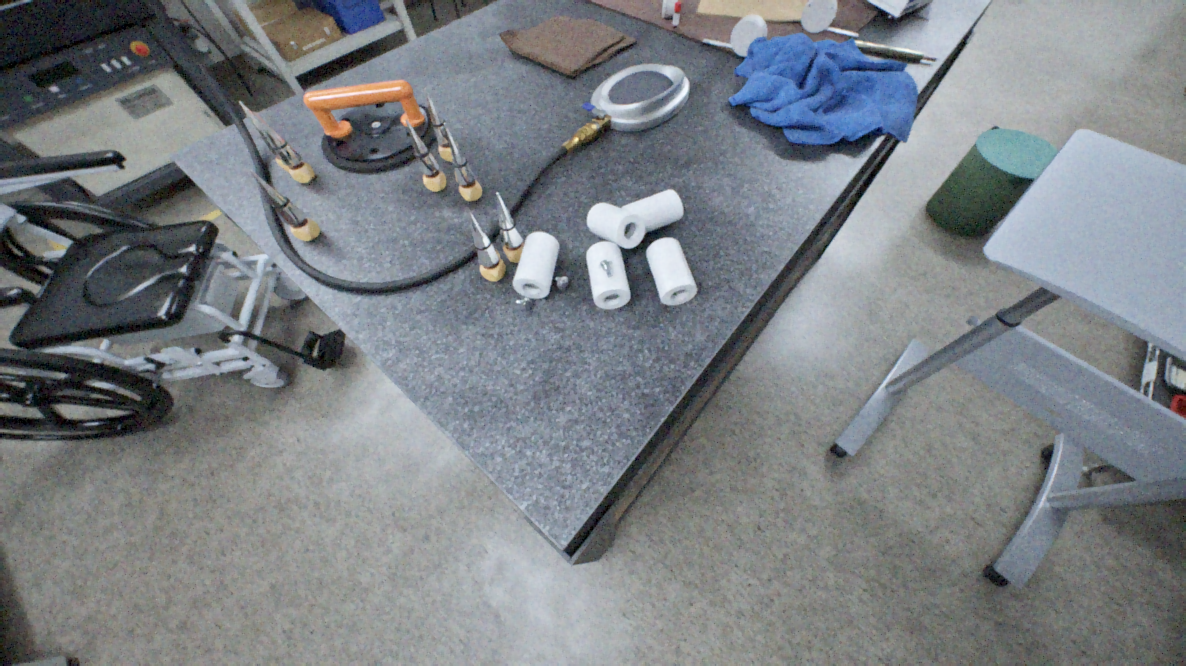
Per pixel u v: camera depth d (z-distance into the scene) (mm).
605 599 1139
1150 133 2181
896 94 711
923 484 1282
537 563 1187
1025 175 1532
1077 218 712
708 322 489
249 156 669
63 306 1116
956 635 1085
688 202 596
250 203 610
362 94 618
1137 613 1104
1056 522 1121
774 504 1259
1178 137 2160
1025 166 1559
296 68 2321
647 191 610
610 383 449
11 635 1117
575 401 439
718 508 1256
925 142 2171
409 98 639
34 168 1097
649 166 640
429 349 475
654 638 1092
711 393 1096
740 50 796
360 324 495
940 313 1611
